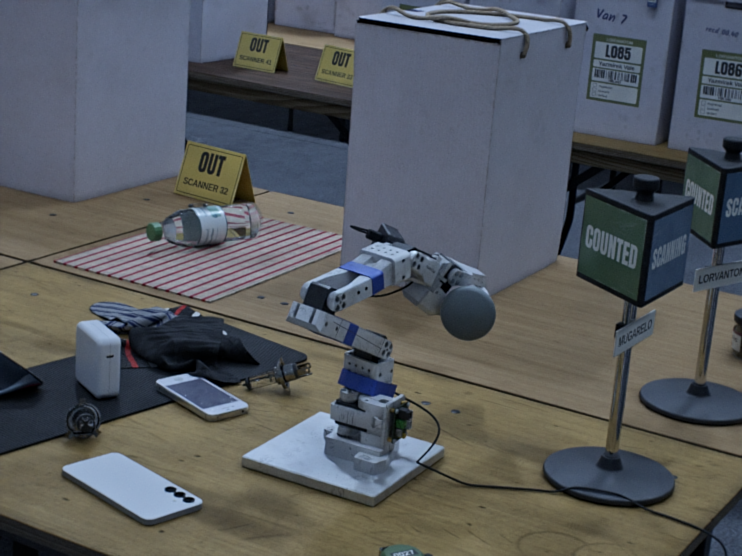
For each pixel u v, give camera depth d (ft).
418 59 7.812
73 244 8.446
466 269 6.128
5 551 9.966
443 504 5.611
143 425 6.097
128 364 6.692
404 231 8.072
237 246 8.621
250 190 9.607
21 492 5.434
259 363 6.818
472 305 5.988
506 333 7.552
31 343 6.894
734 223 6.413
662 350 7.488
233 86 14.023
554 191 8.610
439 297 6.047
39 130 9.291
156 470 5.700
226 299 7.723
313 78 14.258
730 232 6.412
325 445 5.843
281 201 9.726
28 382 6.216
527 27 8.068
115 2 9.232
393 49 7.870
